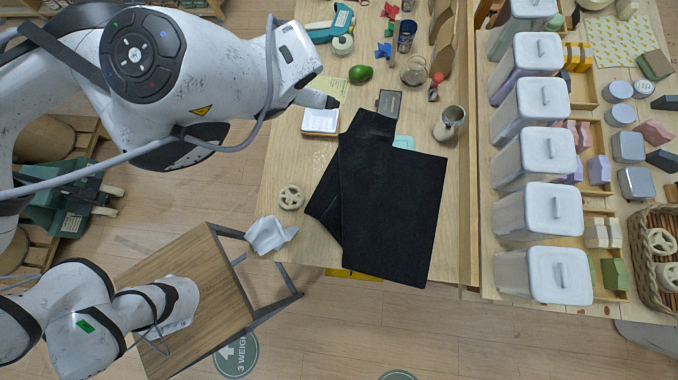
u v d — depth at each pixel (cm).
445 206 80.8
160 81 19.7
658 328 120.9
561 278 53.7
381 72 95.6
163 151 26.3
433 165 84.2
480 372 142.6
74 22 24.4
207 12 219.7
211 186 186.5
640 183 83.3
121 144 26.2
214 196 184.2
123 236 182.6
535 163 60.9
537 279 54.4
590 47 97.7
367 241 79.6
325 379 148.5
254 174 185.9
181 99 21.1
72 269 58.3
